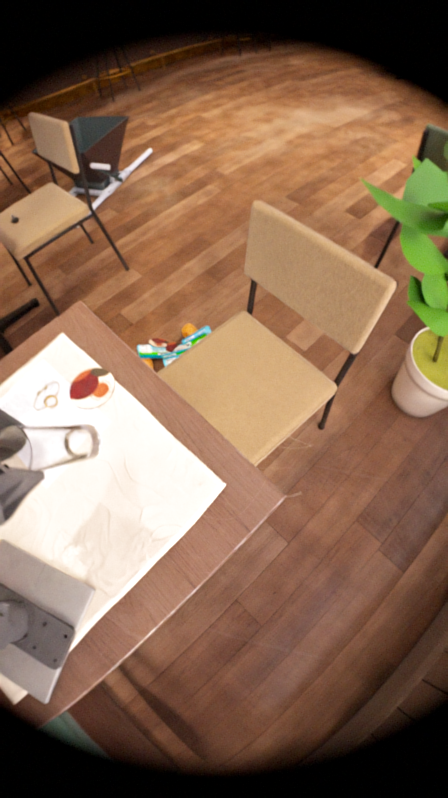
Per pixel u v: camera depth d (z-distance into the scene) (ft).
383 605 3.488
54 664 1.412
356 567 3.699
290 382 3.124
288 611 3.562
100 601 1.594
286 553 3.835
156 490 1.825
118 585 1.624
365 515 3.942
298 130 8.163
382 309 2.218
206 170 7.486
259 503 1.757
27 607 1.511
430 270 2.591
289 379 3.139
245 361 3.266
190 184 7.259
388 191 6.686
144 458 1.912
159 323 5.499
